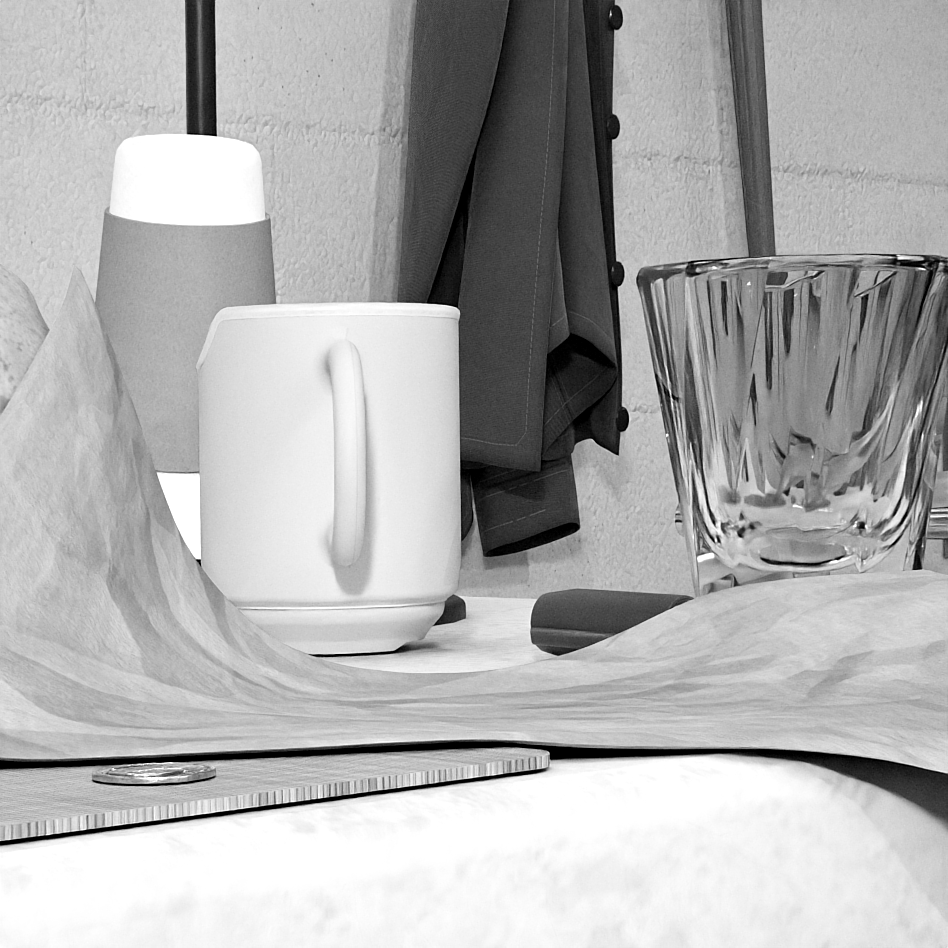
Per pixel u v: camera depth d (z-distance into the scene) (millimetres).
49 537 531
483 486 2472
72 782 417
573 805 428
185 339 778
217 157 780
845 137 2937
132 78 2277
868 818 475
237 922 378
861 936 474
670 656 598
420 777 422
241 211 785
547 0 2374
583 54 2420
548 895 420
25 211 2202
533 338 2341
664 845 439
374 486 697
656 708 532
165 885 371
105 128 2258
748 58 2740
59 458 540
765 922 456
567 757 463
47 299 2216
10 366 542
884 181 2988
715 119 2790
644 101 2716
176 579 578
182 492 781
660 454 2729
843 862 471
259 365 698
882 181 2986
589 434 2525
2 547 519
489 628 811
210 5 864
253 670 573
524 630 798
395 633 710
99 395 560
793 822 461
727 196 2804
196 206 777
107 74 2260
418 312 704
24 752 436
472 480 2497
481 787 424
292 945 385
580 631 656
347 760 440
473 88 2354
